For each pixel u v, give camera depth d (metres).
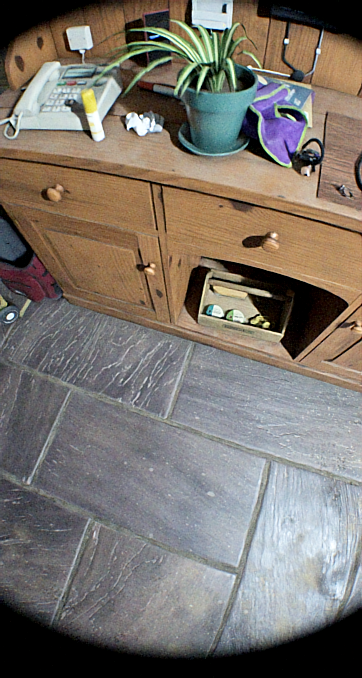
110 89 0.591
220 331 1.205
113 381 1.234
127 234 0.773
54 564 0.946
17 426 1.159
